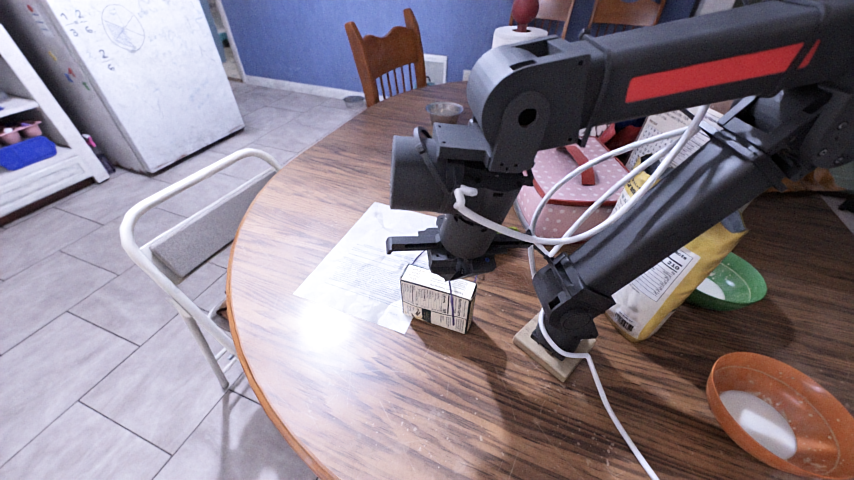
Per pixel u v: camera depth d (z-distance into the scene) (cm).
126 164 228.3
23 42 185.9
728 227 37.2
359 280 59.2
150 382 122.5
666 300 42.6
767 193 81.8
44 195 194.3
